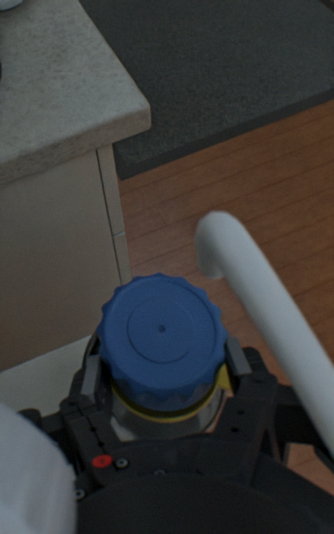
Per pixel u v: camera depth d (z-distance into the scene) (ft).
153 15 6.733
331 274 4.193
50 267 2.157
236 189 4.853
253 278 0.225
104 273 2.344
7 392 1.390
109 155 1.784
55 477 0.203
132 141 5.427
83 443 0.523
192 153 5.208
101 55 1.804
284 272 4.269
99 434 0.533
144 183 5.073
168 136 5.387
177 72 5.978
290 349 0.221
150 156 5.258
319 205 4.604
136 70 6.119
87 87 1.712
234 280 0.229
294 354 0.221
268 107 5.409
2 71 1.840
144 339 0.711
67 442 0.621
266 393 0.574
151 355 0.696
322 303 4.059
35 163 1.629
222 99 5.590
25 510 0.176
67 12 2.001
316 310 4.033
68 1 2.047
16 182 1.713
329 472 3.380
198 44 6.224
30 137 1.610
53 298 2.351
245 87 5.645
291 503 0.421
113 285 2.454
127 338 0.717
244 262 0.226
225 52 6.053
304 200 4.661
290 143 5.086
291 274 4.249
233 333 4.028
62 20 1.973
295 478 0.446
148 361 0.694
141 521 0.315
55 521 0.187
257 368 0.665
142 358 0.697
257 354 0.701
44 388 1.381
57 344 2.708
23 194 1.769
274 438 0.541
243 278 0.226
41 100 1.710
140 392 0.676
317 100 5.363
